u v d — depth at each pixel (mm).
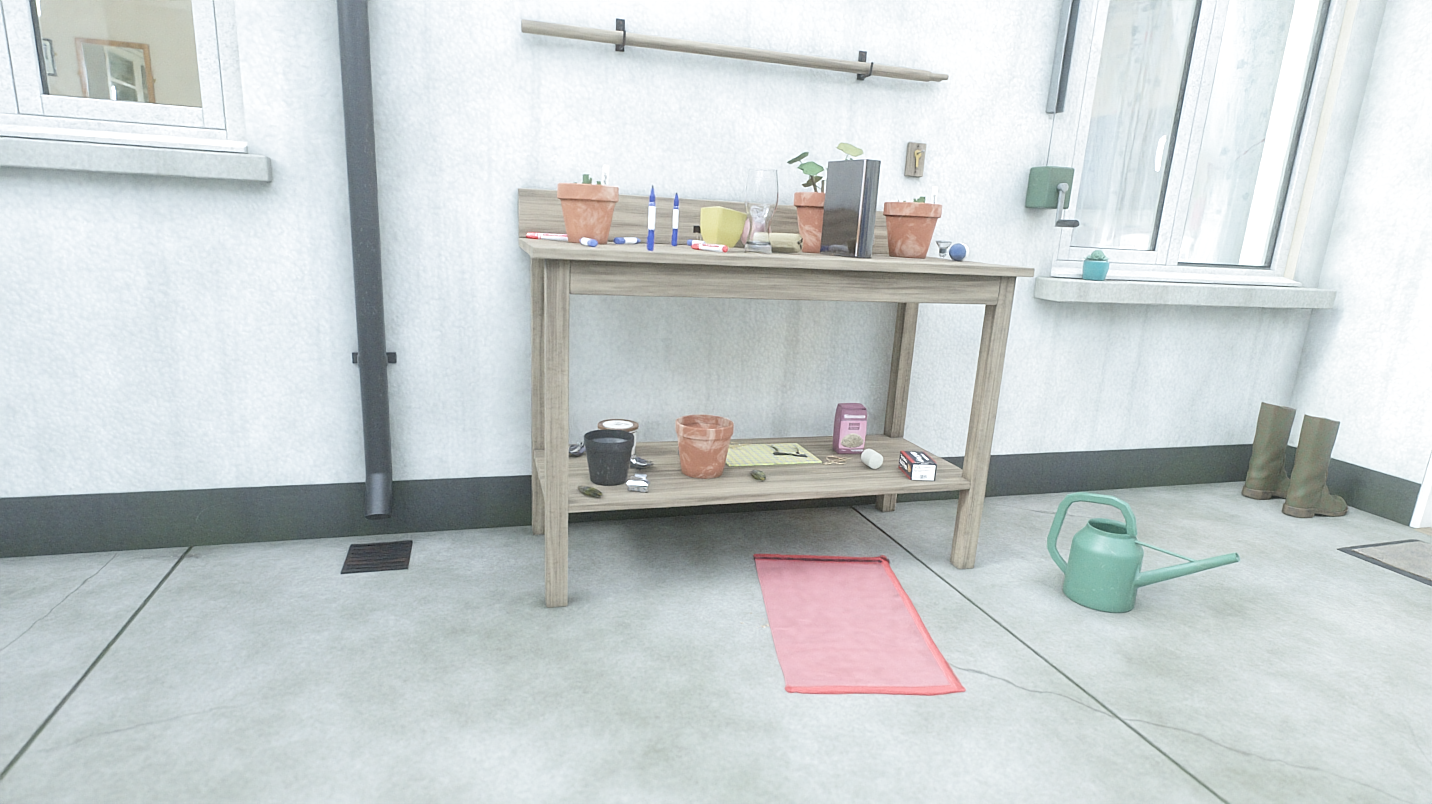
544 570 2055
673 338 2331
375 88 1941
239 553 2055
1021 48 2426
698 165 2224
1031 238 2610
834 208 2035
